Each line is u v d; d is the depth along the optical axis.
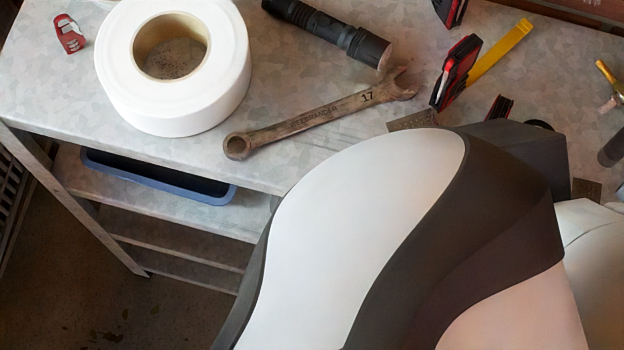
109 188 1.015
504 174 0.212
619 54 0.805
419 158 0.216
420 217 0.198
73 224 1.629
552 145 0.380
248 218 1.002
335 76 0.793
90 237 1.620
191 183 1.015
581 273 0.295
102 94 0.786
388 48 0.787
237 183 0.778
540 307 0.208
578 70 0.798
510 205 0.203
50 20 0.817
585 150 0.767
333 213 0.210
